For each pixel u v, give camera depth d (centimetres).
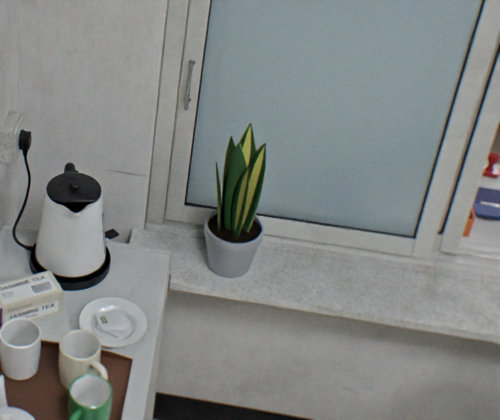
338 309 262.2
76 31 251.8
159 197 278.6
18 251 251.9
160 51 251.2
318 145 265.1
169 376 310.1
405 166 264.5
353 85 254.3
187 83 256.2
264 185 274.4
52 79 260.3
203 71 258.6
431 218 270.7
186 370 307.7
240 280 268.0
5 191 265.2
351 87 254.7
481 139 260.2
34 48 256.2
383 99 255.2
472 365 289.0
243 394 309.2
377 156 264.2
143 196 275.7
